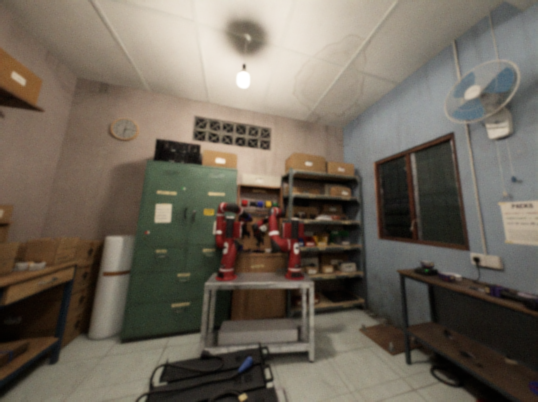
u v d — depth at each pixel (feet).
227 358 3.465
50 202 7.254
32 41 6.272
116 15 5.571
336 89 8.466
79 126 7.894
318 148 11.185
